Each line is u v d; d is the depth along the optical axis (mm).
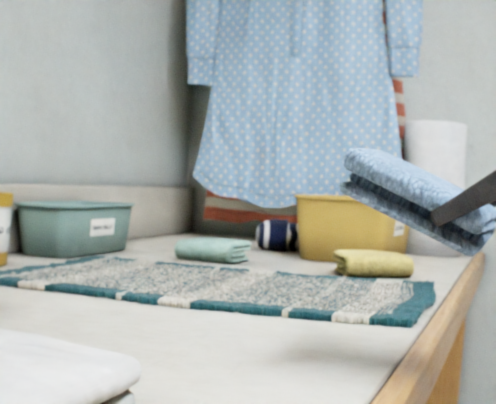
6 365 325
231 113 1430
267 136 1407
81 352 364
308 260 1166
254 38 1411
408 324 629
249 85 1418
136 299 702
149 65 1469
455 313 750
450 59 1462
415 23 1304
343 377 458
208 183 1457
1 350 352
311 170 1382
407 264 970
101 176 1329
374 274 967
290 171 1391
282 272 940
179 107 1610
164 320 621
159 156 1537
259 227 1297
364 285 853
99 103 1305
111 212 1127
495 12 1425
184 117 1637
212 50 1451
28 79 1107
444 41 1464
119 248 1167
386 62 1337
